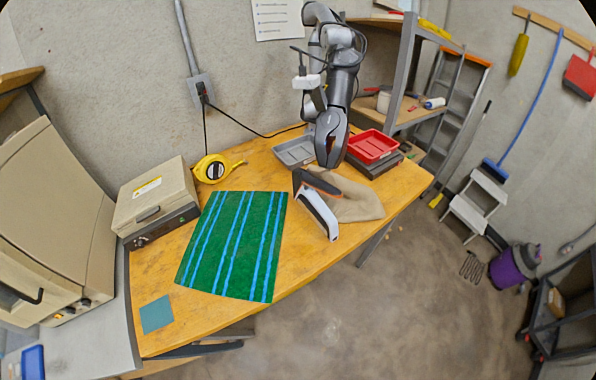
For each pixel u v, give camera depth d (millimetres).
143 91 385
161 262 379
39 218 147
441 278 1047
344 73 314
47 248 150
